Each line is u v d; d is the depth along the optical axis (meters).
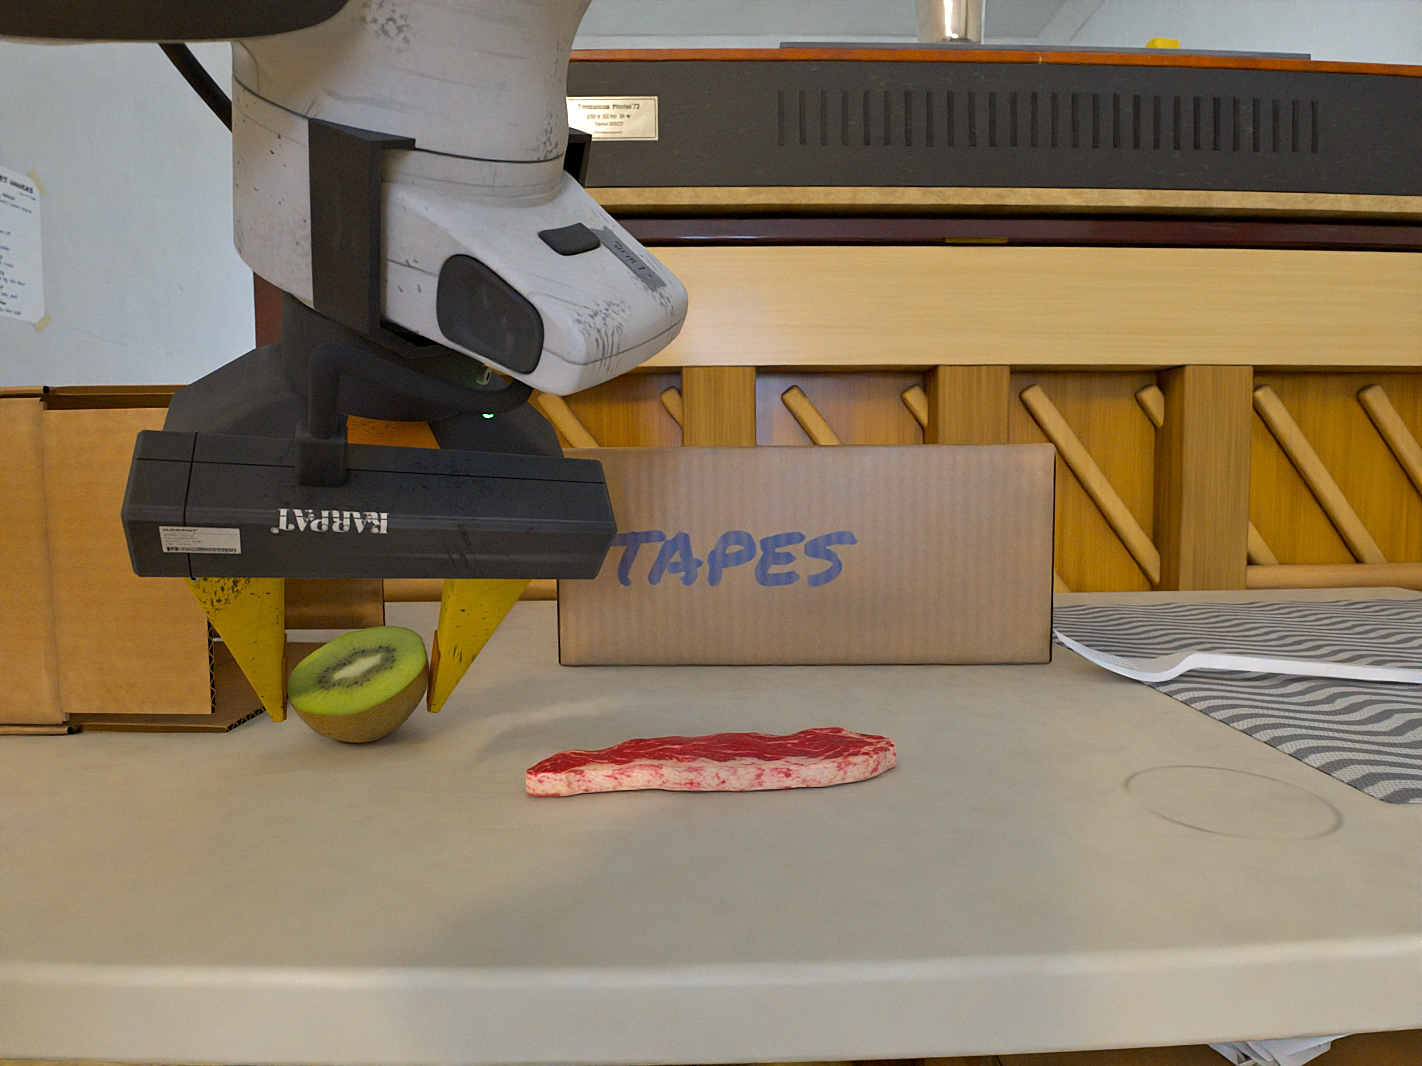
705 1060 0.195
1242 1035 0.197
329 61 0.181
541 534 0.234
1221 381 0.807
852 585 0.490
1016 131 0.764
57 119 1.691
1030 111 0.763
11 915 0.214
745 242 0.792
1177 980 0.195
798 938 0.206
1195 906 0.217
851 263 0.792
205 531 0.199
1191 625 0.601
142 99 1.963
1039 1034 0.195
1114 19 3.412
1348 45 2.143
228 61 2.332
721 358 0.796
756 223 0.785
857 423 0.859
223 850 0.255
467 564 0.236
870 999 0.194
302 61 0.181
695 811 0.286
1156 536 0.865
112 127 1.860
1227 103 0.766
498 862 0.249
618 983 0.193
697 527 0.491
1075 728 0.370
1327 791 0.291
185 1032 0.192
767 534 0.490
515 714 0.403
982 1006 0.195
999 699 0.420
